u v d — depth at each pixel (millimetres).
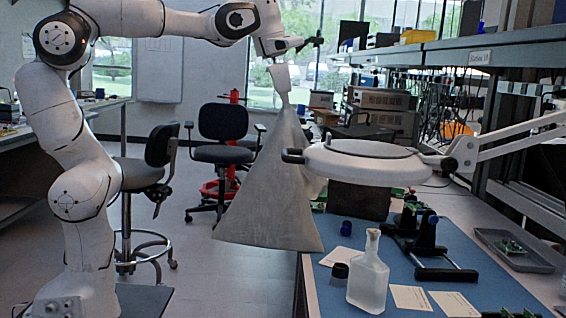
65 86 1036
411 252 1199
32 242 3063
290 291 2678
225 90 6504
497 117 1778
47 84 1000
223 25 1111
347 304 952
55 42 942
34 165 3076
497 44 1174
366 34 4379
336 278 1065
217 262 2982
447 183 2093
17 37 3683
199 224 3630
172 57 6388
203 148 3621
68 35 952
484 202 1822
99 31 1028
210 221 3715
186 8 6268
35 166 3077
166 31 1158
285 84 1125
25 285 2513
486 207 1754
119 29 1049
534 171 1967
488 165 1823
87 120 3430
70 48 959
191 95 6511
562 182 1697
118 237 3256
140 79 6444
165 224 3574
